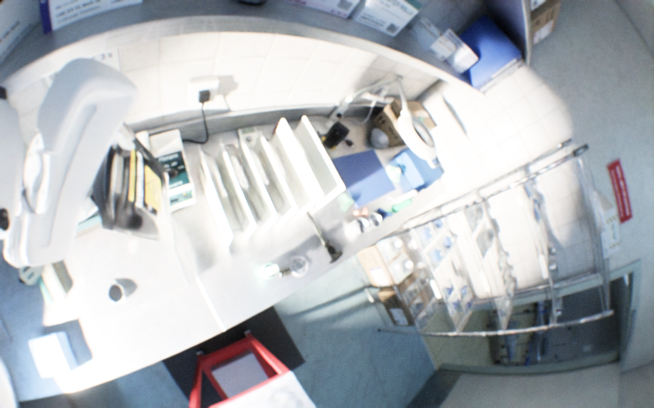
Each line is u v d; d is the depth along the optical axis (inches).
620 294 63.62
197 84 18.04
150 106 17.41
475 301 53.06
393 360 67.21
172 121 21.72
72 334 9.87
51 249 3.53
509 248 43.64
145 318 16.34
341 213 34.11
